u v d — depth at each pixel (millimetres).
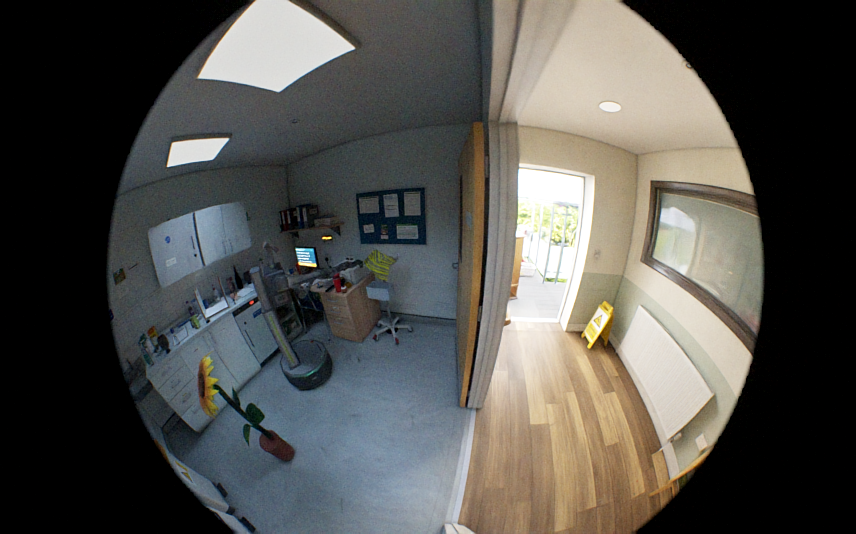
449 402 1513
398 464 949
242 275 1783
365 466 897
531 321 2572
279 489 462
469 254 1086
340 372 1791
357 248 2498
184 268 809
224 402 919
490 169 775
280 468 644
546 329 2371
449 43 483
